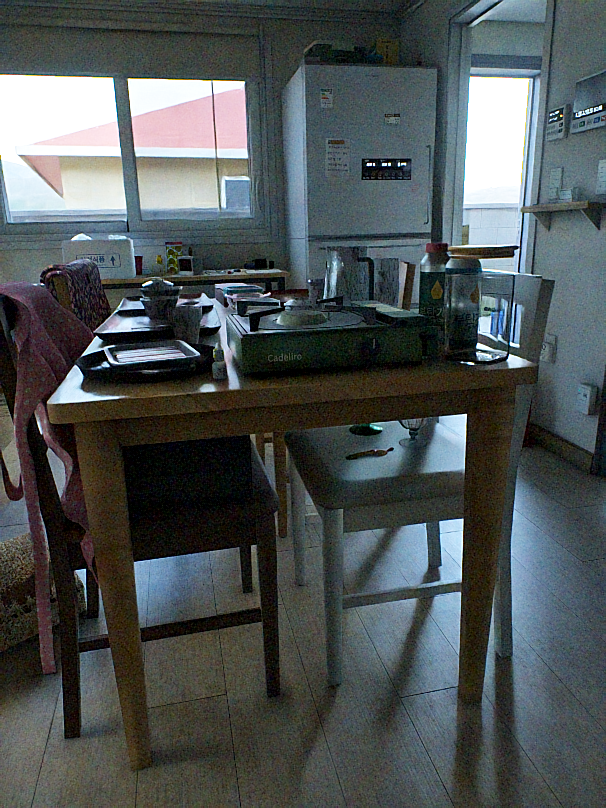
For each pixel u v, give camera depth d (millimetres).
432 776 1063
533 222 2567
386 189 3357
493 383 980
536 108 4237
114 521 936
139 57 3497
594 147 2182
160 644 1426
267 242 3985
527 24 3959
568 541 1847
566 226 2373
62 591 1070
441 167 3373
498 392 1021
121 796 1040
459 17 3056
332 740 1143
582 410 2321
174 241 3844
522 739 1135
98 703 1250
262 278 3472
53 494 1020
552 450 2576
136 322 1575
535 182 2529
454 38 3159
